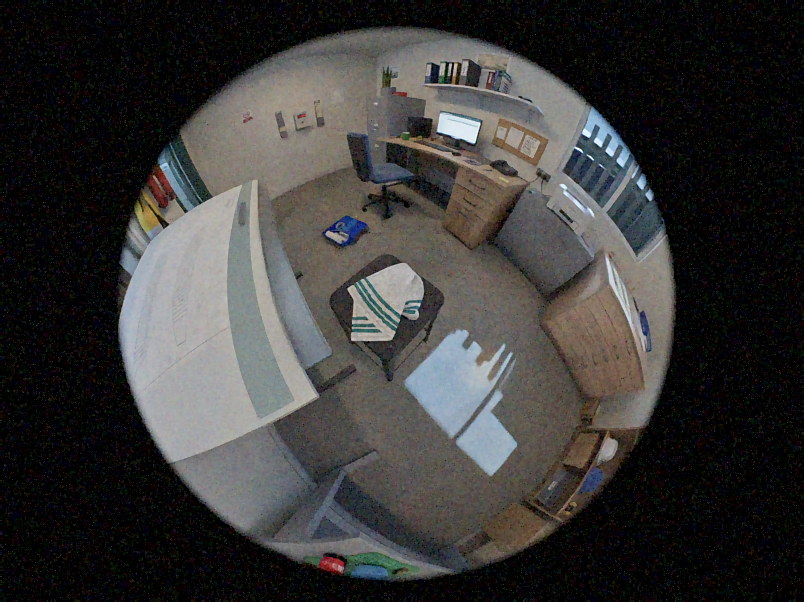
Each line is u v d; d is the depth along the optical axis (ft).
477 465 2.235
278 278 0.951
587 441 1.321
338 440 2.524
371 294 1.514
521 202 3.100
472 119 2.573
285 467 1.713
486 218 3.541
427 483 2.095
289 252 4.551
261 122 2.480
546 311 3.835
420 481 2.128
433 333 3.613
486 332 3.643
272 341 0.660
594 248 2.413
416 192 6.205
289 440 2.359
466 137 3.272
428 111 3.651
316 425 2.624
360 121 5.309
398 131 4.326
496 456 2.288
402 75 2.353
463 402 2.957
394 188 6.311
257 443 1.639
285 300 0.883
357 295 1.518
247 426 0.398
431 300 1.575
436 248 4.704
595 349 2.010
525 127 1.911
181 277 0.583
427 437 2.633
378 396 3.006
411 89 2.958
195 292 0.599
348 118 4.829
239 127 1.912
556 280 3.359
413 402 2.971
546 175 2.539
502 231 4.229
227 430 0.335
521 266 4.434
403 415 2.848
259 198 1.530
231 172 3.427
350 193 6.086
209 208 1.136
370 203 5.221
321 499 1.090
